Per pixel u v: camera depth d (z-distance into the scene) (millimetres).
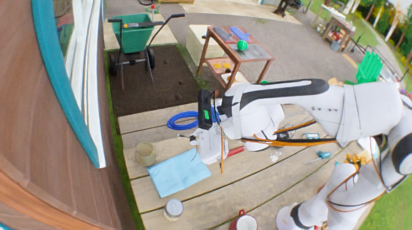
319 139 337
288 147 987
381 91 243
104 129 1035
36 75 191
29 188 125
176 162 799
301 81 364
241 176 824
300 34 4460
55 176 201
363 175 373
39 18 167
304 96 339
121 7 3340
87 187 354
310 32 4909
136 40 1759
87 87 706
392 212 1473
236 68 1670
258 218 706
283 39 3851
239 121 438
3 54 97
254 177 833
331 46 4494
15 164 105
